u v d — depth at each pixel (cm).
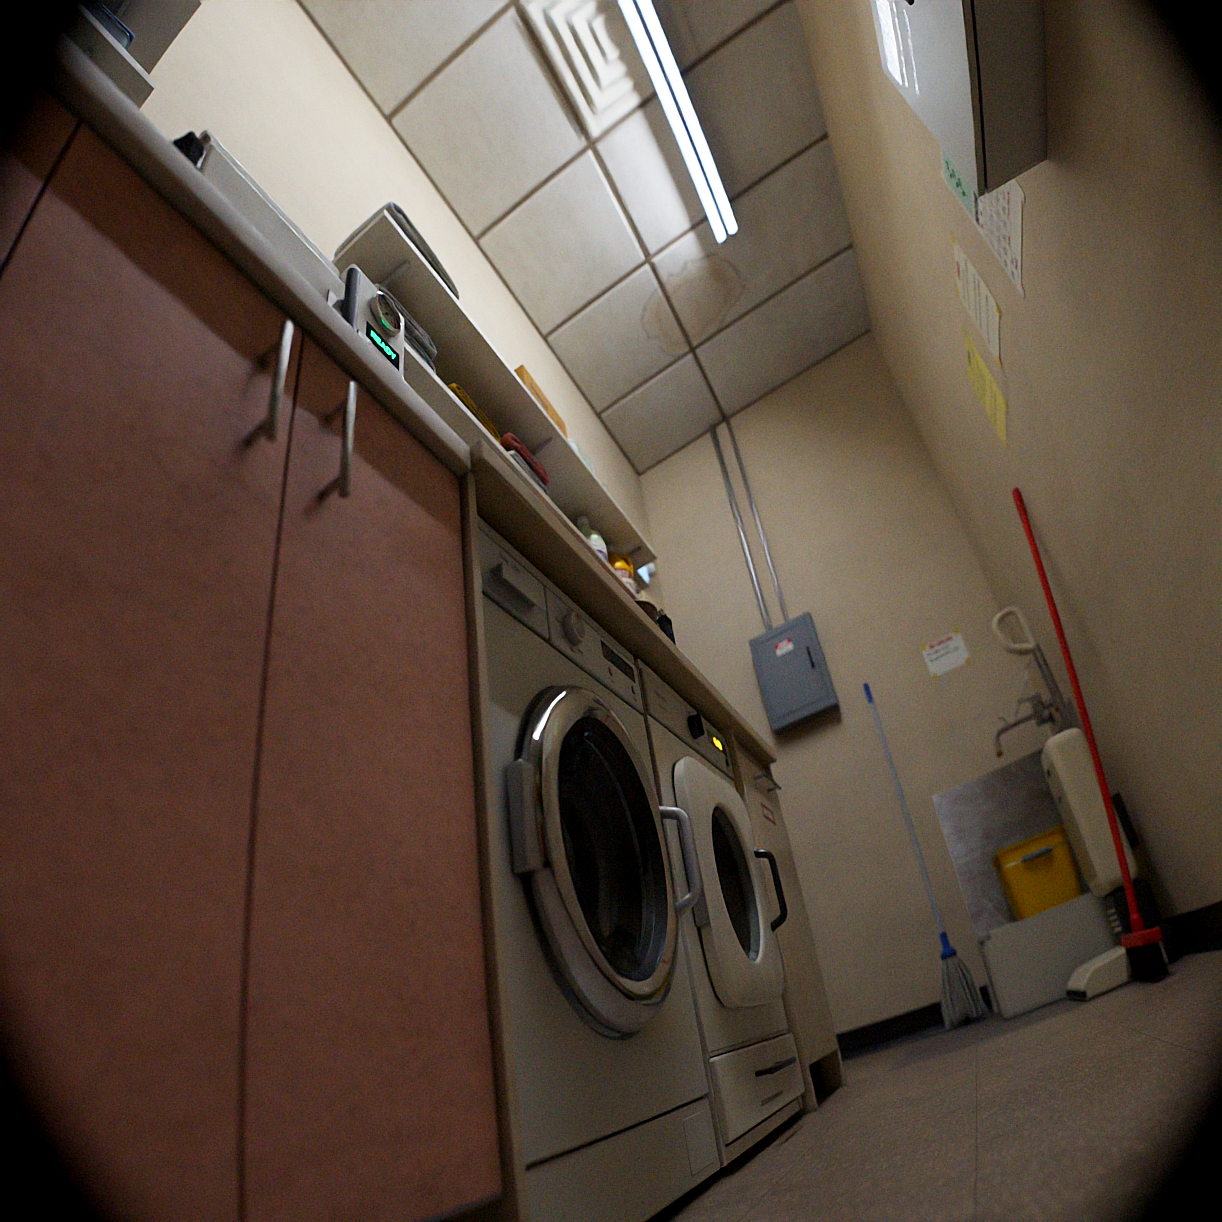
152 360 53.4
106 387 48.4
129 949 37.7
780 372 404.6
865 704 324.9
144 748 43.1
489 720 82.1
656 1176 86.7
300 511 65.3
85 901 36.2
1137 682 157.6
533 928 81.1
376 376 82.2
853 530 358.1
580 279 331.4
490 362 192.6
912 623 325.9
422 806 67.8
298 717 56.9
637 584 365.7
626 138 283.6
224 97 164.2
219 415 59.0
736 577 385.5
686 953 121.6
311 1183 42.9
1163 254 88.0
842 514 364.5
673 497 428.8
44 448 42.1
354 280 94.0
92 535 44.0
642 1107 89.4
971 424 242.1
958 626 313.9
